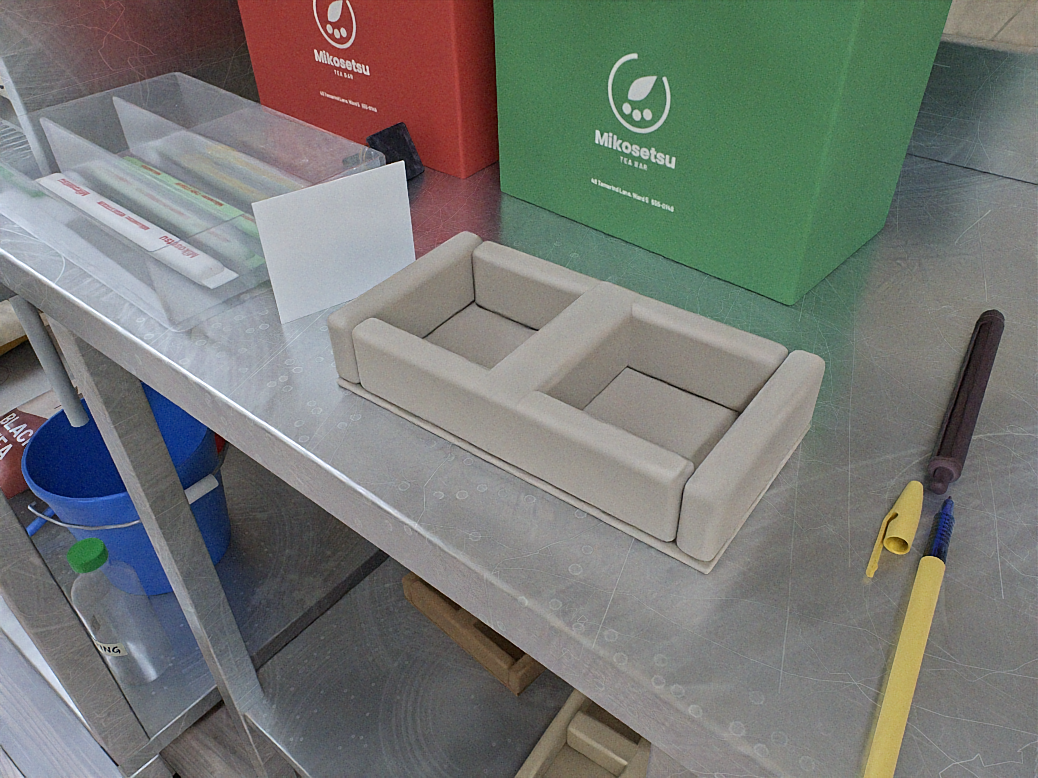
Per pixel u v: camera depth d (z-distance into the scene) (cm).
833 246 46.7
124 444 68.2
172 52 70.9
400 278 41.0
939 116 58.1
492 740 91.9
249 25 64.8
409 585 103.7
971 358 40.4
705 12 40.9
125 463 69.5
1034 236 51.2
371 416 39.3
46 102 64.9
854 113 40.5
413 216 55.0
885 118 44.1
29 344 161.4
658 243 50.0
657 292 47.3
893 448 37.0
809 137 40.3
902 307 45.6
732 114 42.5
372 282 47.5
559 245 51.6
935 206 54.5
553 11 47.1
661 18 42.6
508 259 42.4
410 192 57.7
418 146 60.1
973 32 55.9
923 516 33.9
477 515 34.4
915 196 55.7
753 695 27.9
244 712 95.1
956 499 34.6
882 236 51.6
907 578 31.5
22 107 63.9
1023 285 47.0
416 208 55.9
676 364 38.8
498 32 50.6
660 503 31.1
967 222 52.8
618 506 32.7
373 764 90.1
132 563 108.8
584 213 53.0
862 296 46.5
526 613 31.3
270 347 43.8
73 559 91.9
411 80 57.2
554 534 33.5
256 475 132.4
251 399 40.5
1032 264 48.7
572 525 33.8
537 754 86.3
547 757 86.8
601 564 32.3
